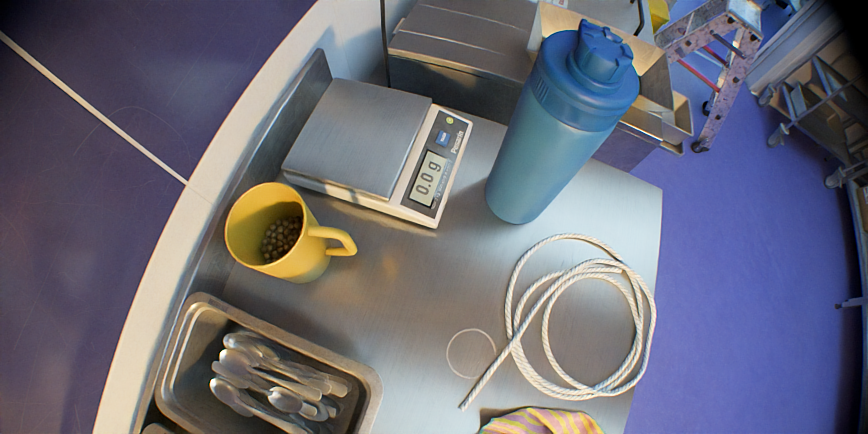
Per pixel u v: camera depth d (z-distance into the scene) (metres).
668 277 1.336
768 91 1.545
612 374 0.403
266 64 0.434
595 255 0.448
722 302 1.293
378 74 0.877
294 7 0.428
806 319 1.238
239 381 0.351
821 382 1.128
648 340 0.419
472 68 0.553
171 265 0.392
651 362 1.236
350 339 0.424
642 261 0.445
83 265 0.254
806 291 1.283
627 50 0.186
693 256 1.361
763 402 1.138
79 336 0.262
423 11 0.601
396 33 0.581
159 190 0.334
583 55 0.194
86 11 0.167
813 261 1.332
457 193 0.476
